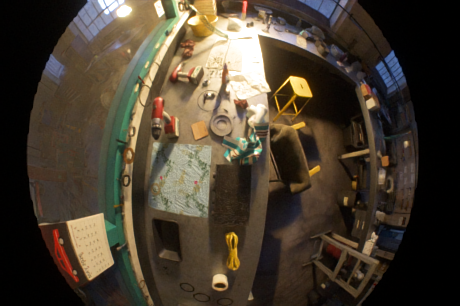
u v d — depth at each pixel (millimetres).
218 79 790
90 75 1429
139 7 647
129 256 408
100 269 163
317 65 1683
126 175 457
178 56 837
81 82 1426
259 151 639
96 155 1637
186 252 624
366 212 718
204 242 637
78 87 1370
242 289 569
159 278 574
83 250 126
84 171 1581
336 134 1692
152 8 785
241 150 618
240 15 981
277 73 1850
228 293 563
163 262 604
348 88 1644
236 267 564
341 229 1409
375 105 625
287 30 915
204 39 872
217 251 628
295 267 1349
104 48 1064
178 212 663
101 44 942
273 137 769
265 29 878
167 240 631
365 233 588
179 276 587
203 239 640
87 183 1544
